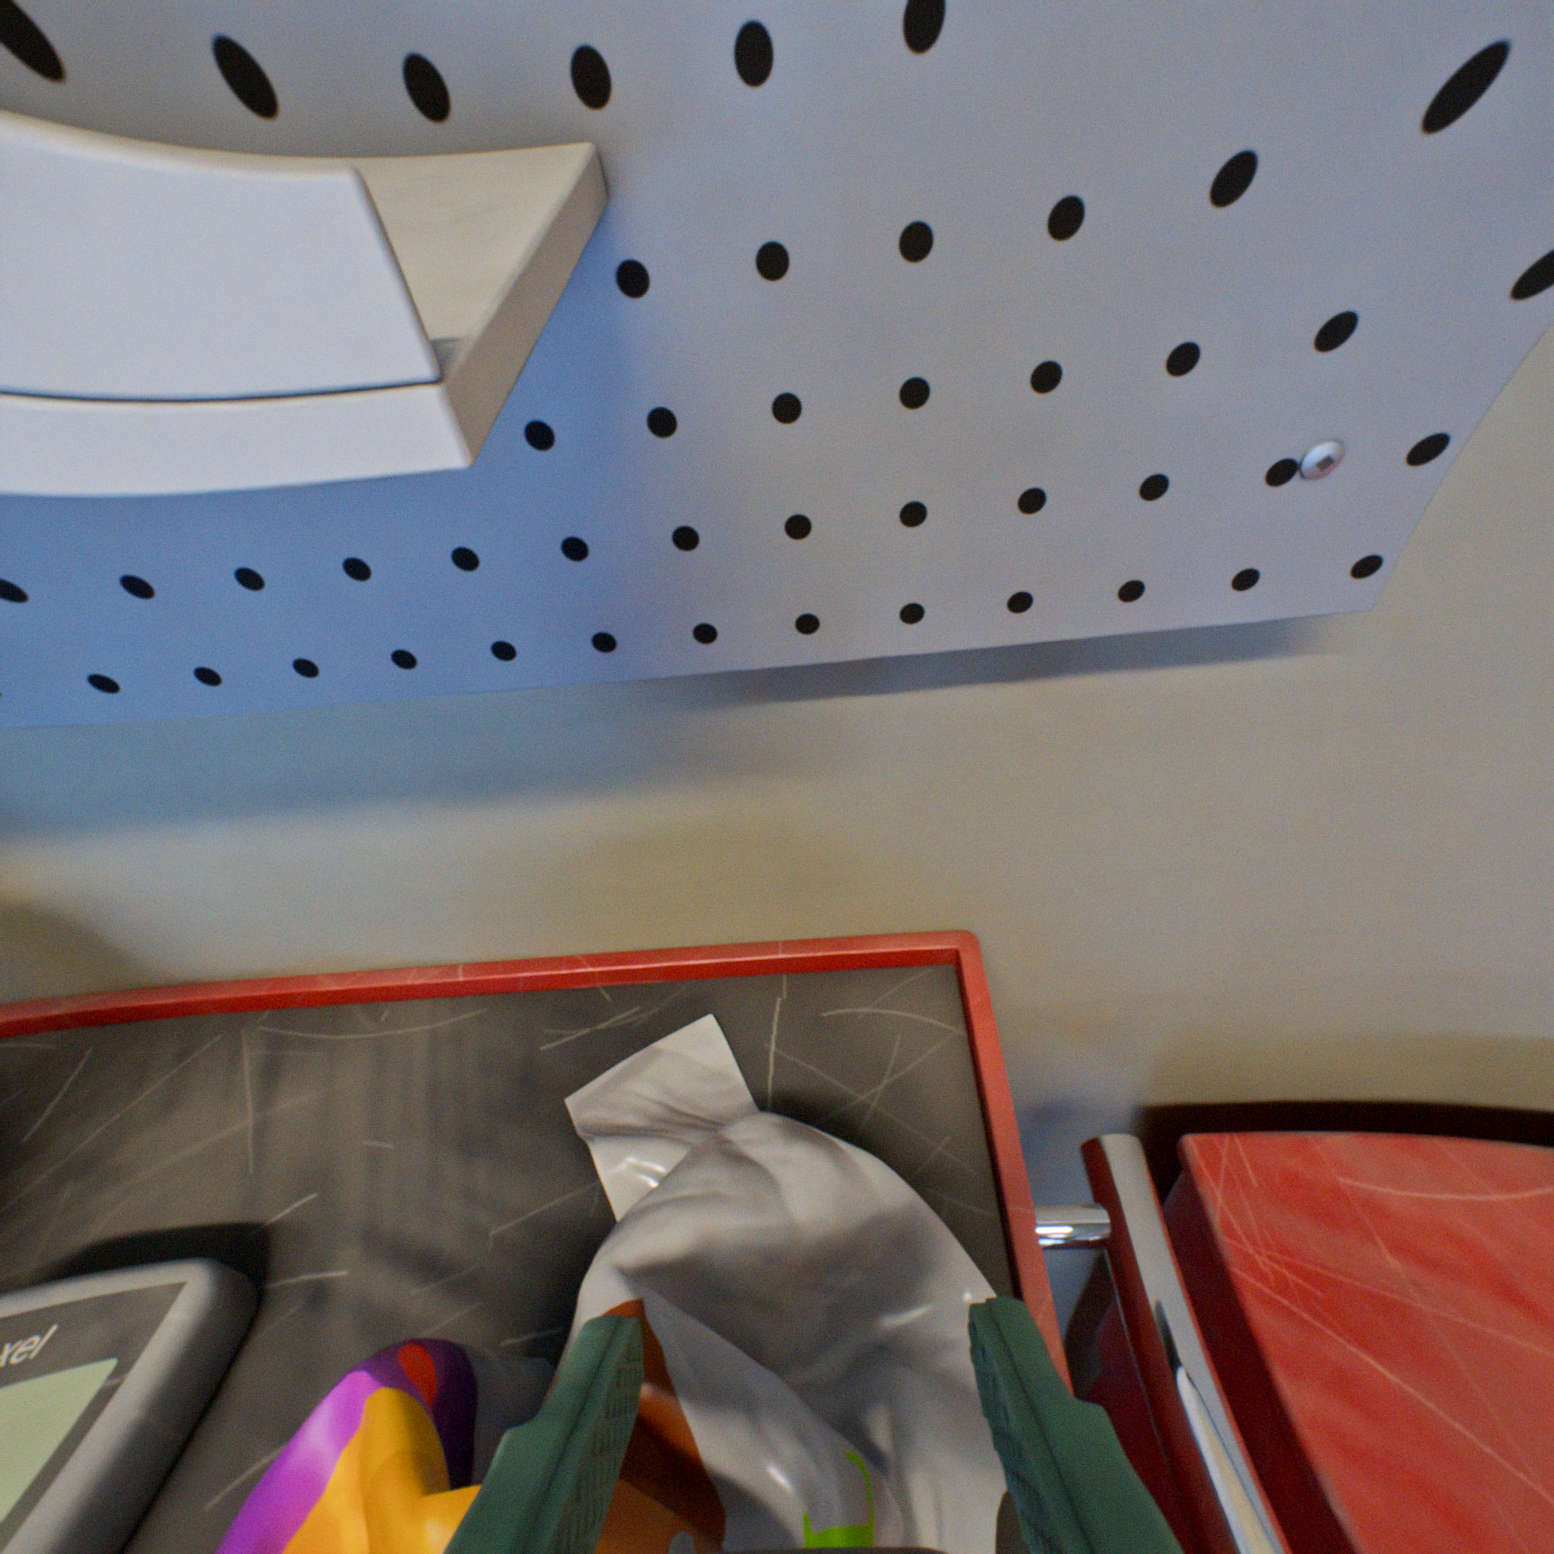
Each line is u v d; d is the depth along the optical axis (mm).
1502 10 144
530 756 274
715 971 344
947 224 152
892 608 206
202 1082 340
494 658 217
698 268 156
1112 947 349
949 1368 234
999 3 135
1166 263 156
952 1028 319
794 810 292
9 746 272
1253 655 246
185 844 304
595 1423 143
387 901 327
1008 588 203
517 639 213
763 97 140
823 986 337
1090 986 370
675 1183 230
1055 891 323
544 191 123
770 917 336
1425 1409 312
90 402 78
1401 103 147
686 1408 185
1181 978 365
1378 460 182
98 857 308
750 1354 229
